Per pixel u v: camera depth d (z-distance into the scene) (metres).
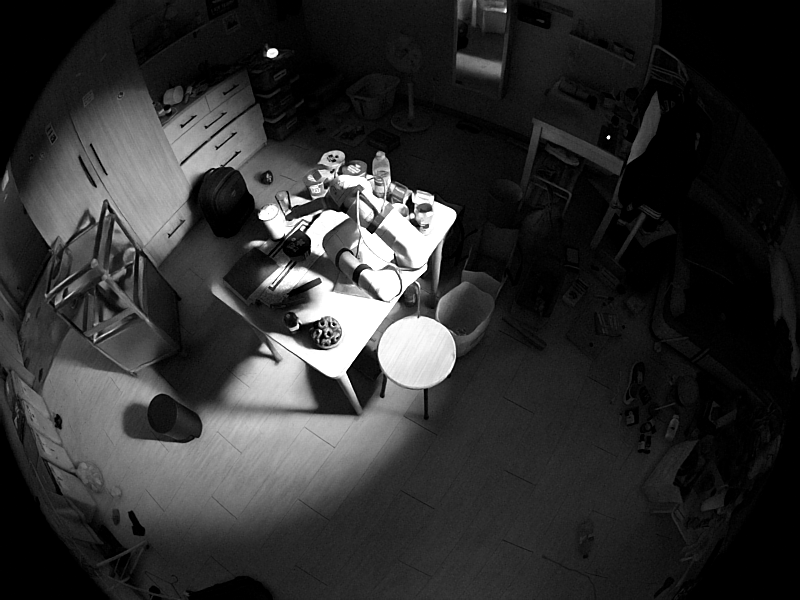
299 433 1.785
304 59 3.120
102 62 1.015
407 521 1.561
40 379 1.879
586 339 1.945
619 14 1.360
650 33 1.311
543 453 1.682
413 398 1.859
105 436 1.717
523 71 2.260
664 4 0.919
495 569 1.403
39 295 2.321
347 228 1.079
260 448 1.744
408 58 2.347
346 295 1.314
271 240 1.441
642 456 1.600
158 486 1.600
